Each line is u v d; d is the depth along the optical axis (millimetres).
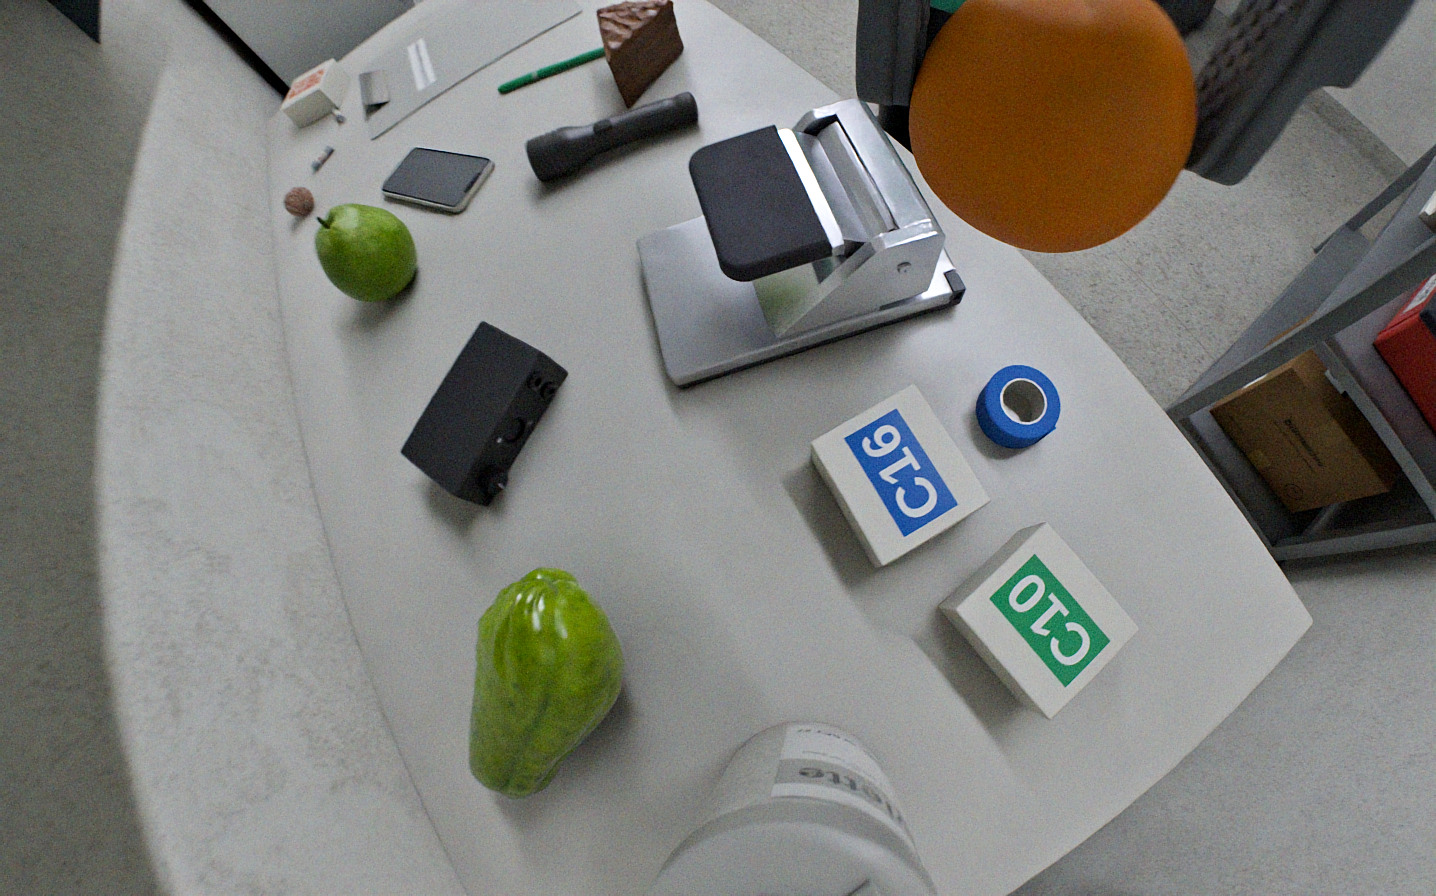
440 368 449
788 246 290
